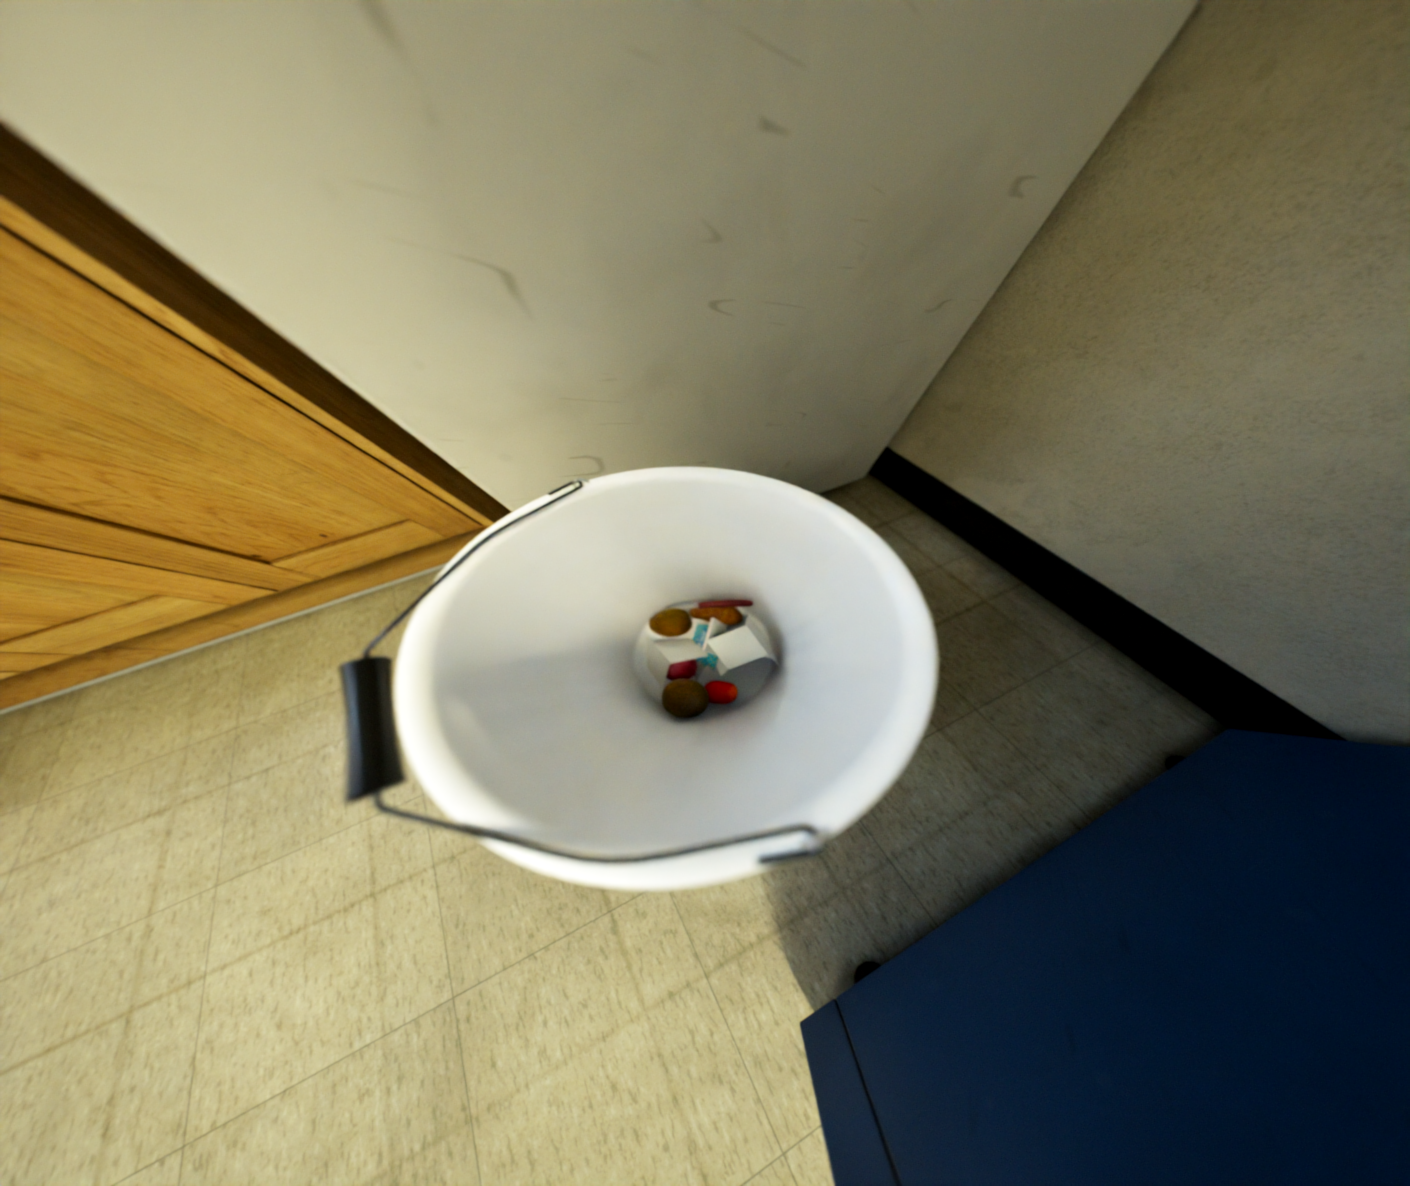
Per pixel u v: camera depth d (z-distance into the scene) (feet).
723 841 0.452
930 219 0.910
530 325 0.756
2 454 0.917
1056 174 0.940
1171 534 1.399
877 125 0.687
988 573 2.132
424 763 0.528
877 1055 0.907
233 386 0.967
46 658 1.531
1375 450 0.945
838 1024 1.017
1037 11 0.632
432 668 0.640
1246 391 1.061
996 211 0.968
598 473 1.279
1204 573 1.383
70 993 1.306
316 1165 1.074
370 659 0.598
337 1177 1.061
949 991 0.976
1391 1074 0.583
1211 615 1.440
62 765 1.757
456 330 0.710
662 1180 1.033
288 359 1.104
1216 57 0.831
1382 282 0.820
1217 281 0.997
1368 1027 0.635
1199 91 0.869
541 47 0.466
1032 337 1.409
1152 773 1.532
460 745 0.577
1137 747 1.590
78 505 1.086
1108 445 1.404
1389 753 1.080
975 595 2.054
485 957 1.309
